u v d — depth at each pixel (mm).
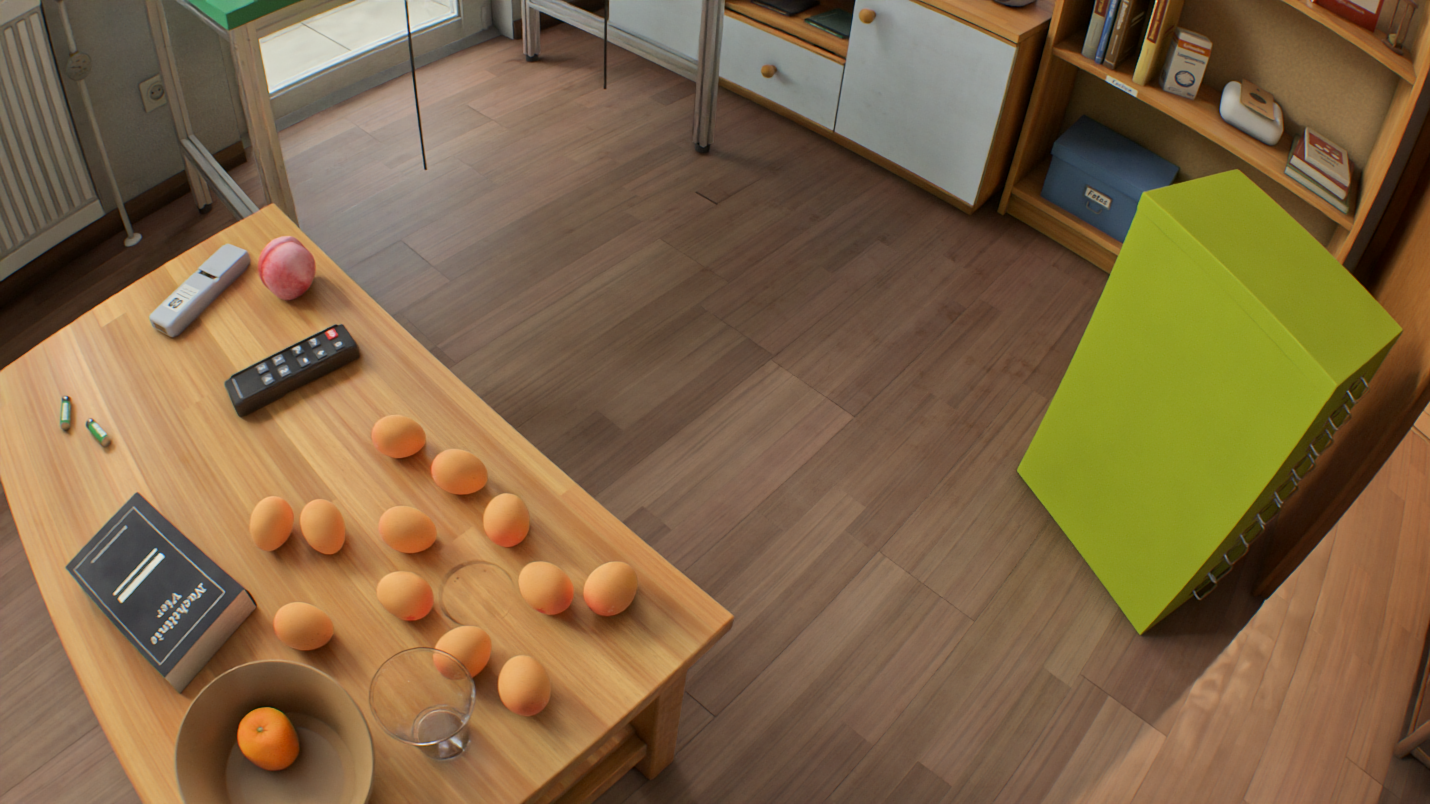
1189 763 1042
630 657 747
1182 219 982
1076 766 1060
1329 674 1119
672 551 1314
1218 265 927
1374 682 1092
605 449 1444
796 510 1374
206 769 597
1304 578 1266
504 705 707
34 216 1504
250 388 912
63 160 1495
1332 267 950
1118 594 1244
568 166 2012
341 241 1797
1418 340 928
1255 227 993
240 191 1558
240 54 1088
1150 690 1138
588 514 852
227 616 712
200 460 864
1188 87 1543
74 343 977
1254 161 1416
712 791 1051
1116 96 1842
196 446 877
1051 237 1920
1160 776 1034
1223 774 1020
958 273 1808
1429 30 990
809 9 2104
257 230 1147
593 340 1617
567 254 1786
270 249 1005
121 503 813
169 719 654
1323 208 1333
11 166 1394
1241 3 1464
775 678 1171
